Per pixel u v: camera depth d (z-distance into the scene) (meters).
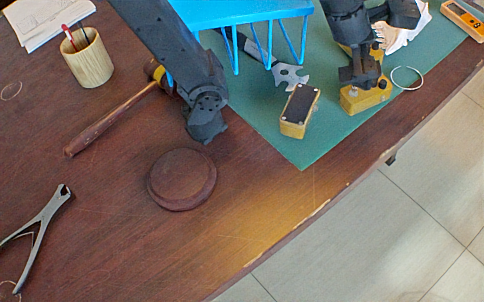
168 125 0.711
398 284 1.191
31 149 0.725
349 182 0.603
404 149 1.475
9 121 0.781
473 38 0.751
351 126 0.660
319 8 0.848
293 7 0.586
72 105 0.776
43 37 0.923
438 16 0.799
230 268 0.551
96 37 0.732
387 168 1.439
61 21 0.943
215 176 0.625
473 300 1.106
